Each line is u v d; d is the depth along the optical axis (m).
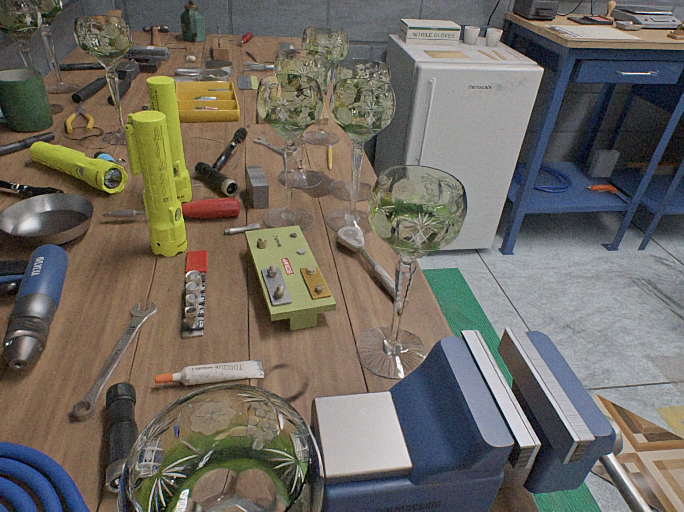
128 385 0.462
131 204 0.766
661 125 2.693
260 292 0.617
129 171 0.853
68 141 0.932
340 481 0.327
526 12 2.069
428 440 0.340
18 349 0.476
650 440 1.553
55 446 0.433
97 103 1.101
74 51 1.413
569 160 2.724
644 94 2.387
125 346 0.524
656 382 1.761
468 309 2.001
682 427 1.611
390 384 0.512
